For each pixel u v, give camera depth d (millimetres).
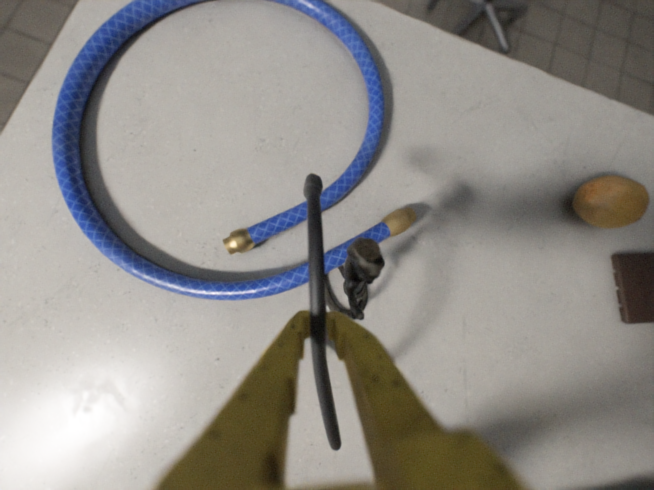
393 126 234
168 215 206
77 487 179
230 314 202
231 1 233
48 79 210
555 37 1251
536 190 240
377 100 218
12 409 180
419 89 241
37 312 189
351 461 197
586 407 220
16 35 1005
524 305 226
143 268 185
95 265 197
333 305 206
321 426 198
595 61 1257
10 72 986
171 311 198
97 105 211
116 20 205
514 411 214
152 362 192
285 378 65
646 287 231
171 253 203
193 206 209
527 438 212
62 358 187
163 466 185
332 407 106
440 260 223
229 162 216
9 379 182
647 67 1283
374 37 243
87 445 182
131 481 182
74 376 186
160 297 198
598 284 235
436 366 212
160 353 194
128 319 194
